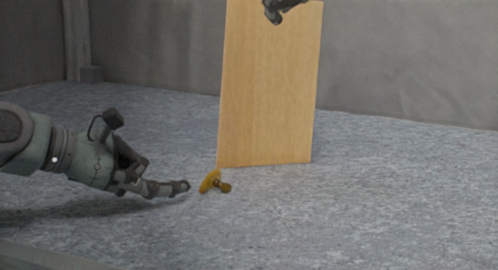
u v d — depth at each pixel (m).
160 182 1.190
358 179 1.348
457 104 1.706
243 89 1.372
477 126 1.690
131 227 1.115
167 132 1.603
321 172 1.379
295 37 1.387
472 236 1.118
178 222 1.137
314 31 1.397
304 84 1.406
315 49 1.402
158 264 1.000
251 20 1.358
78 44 2.036
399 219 1.173
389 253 1.053
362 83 1.780
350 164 1.429
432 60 1.707
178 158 1.435
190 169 1.375
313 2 1.388
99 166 1.129
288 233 1.109
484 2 1.646
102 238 1.074
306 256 1.036
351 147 1.535
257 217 1.165
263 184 1.309
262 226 1.132
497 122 1.679
